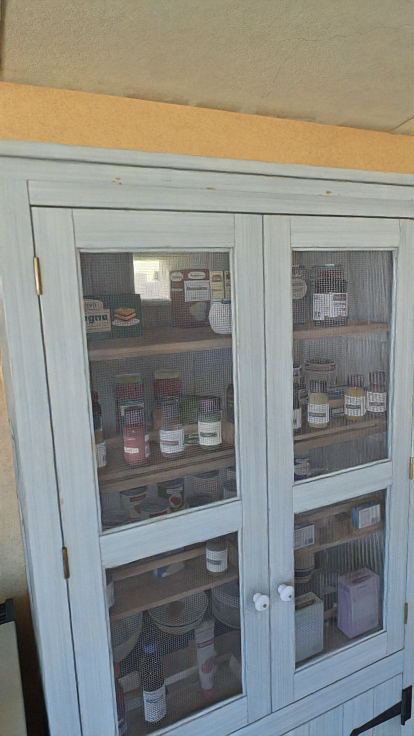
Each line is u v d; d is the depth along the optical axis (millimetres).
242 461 911
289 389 936
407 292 1038
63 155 685
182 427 902
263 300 883
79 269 736
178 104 1244
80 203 719
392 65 1168
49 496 760
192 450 926
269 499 952
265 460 935
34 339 717
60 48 977
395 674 1203
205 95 1214
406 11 976
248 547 946
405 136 1591
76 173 706
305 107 1331
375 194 958
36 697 1301
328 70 1160
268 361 906
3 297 691
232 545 943
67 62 1025
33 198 690
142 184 755
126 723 893
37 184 690
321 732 1114
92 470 785
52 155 679
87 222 727
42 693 1041
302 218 895
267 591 983
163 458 889
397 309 1032
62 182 704
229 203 826
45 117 1114
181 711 972
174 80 1134
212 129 1295
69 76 1075
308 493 995
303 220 896
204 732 963
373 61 1143
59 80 1086
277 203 867
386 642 1170
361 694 1157
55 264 716
